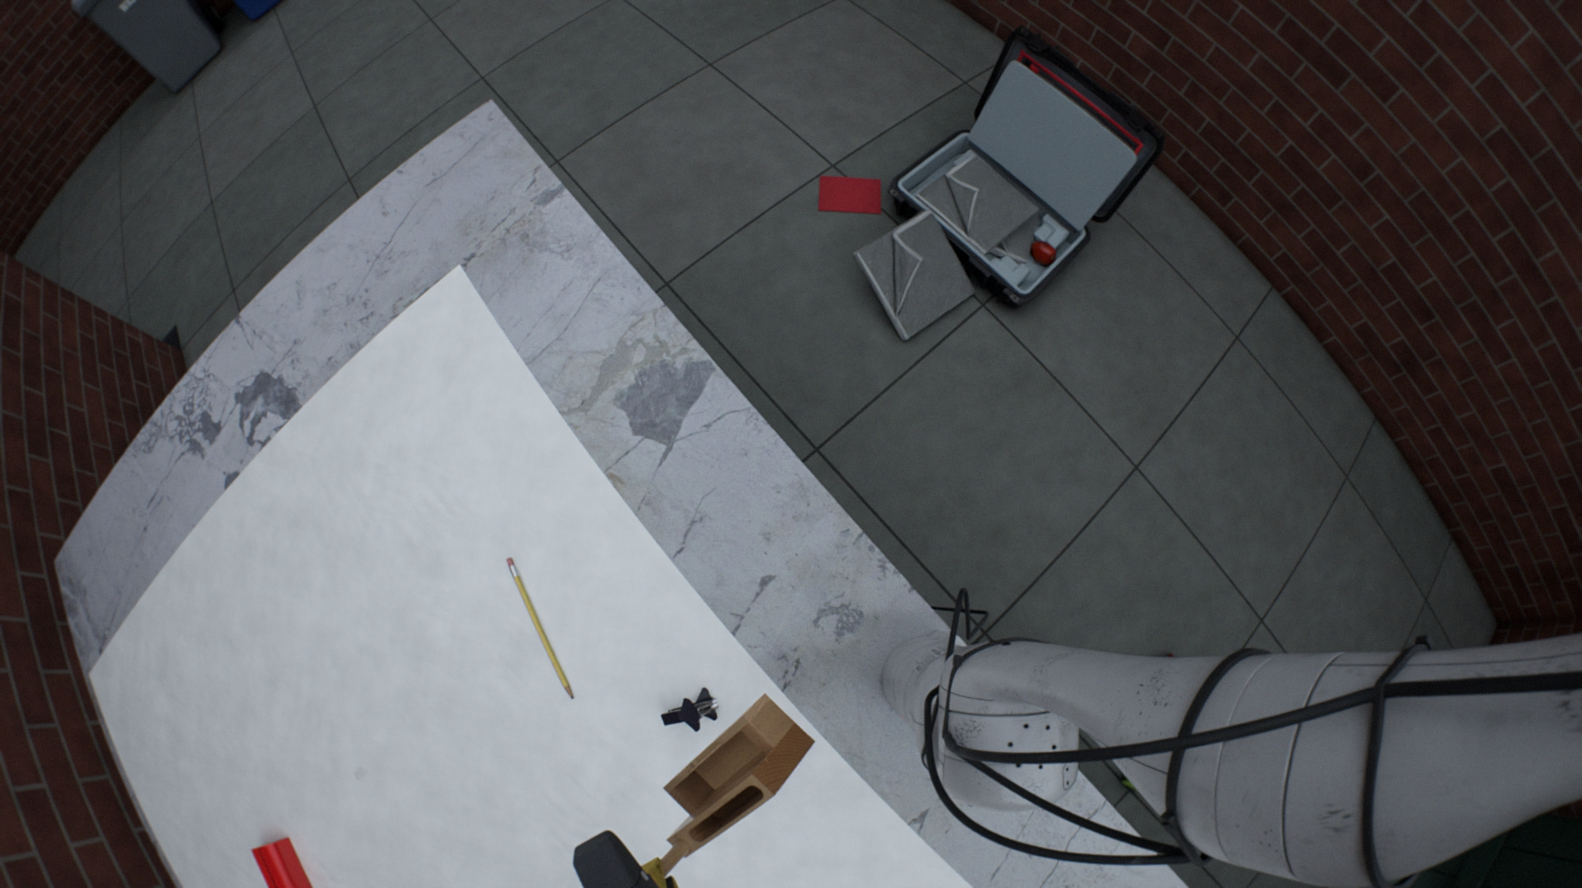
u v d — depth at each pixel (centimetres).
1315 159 127.9
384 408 69.6
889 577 66.6
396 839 55.2
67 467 78.9
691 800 41.6
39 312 82.8
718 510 68.0
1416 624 140.0
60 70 136.0
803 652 64.2
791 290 161.2
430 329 72.6
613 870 24.6
